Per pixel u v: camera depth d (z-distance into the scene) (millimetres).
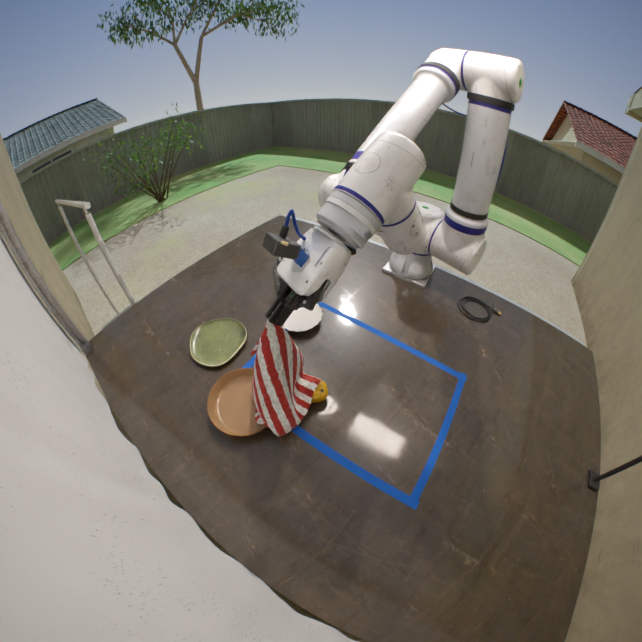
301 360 587
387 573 373
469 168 562
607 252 1549
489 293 972
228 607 203
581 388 618
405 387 687
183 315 896
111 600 90
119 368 730
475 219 662
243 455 566
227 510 474
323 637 237
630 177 998
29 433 179
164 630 97
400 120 443
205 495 494
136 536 228
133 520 255
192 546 335
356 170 335
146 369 731
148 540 244
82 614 56
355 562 397
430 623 269
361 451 572
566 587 215
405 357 757
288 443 589
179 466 536
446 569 357
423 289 979
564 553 284
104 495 240
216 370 734
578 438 499
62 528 121
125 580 129
